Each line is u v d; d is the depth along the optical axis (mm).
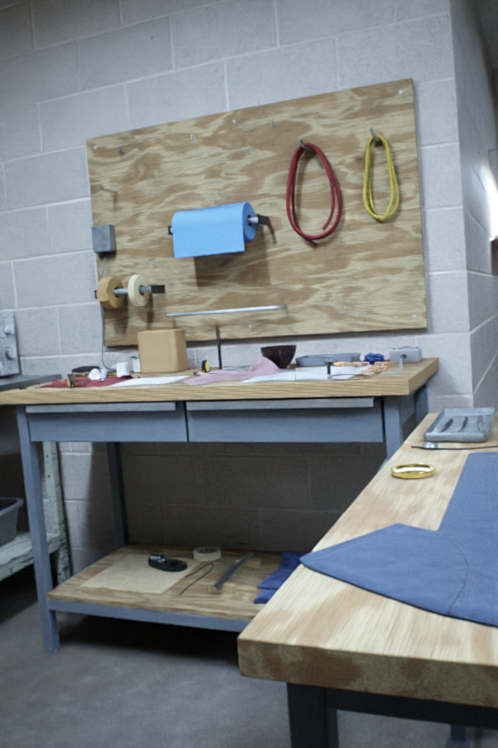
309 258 2445
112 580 2410
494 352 3568
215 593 2253
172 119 2609
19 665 2315
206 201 2563
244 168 2495
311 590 726
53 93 2787
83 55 2718
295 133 2413
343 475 2519
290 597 713
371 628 630
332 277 2423
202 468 2727
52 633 2368
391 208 2322
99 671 2242
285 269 2482
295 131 2412
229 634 2441
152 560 2511
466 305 2298
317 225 2421
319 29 2370
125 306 2738
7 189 2921
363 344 2439
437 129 2267
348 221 2380
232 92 2511
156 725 1919
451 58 2226
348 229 2383
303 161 2414
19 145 2874
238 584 2313
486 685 555
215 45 2514
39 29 2778
